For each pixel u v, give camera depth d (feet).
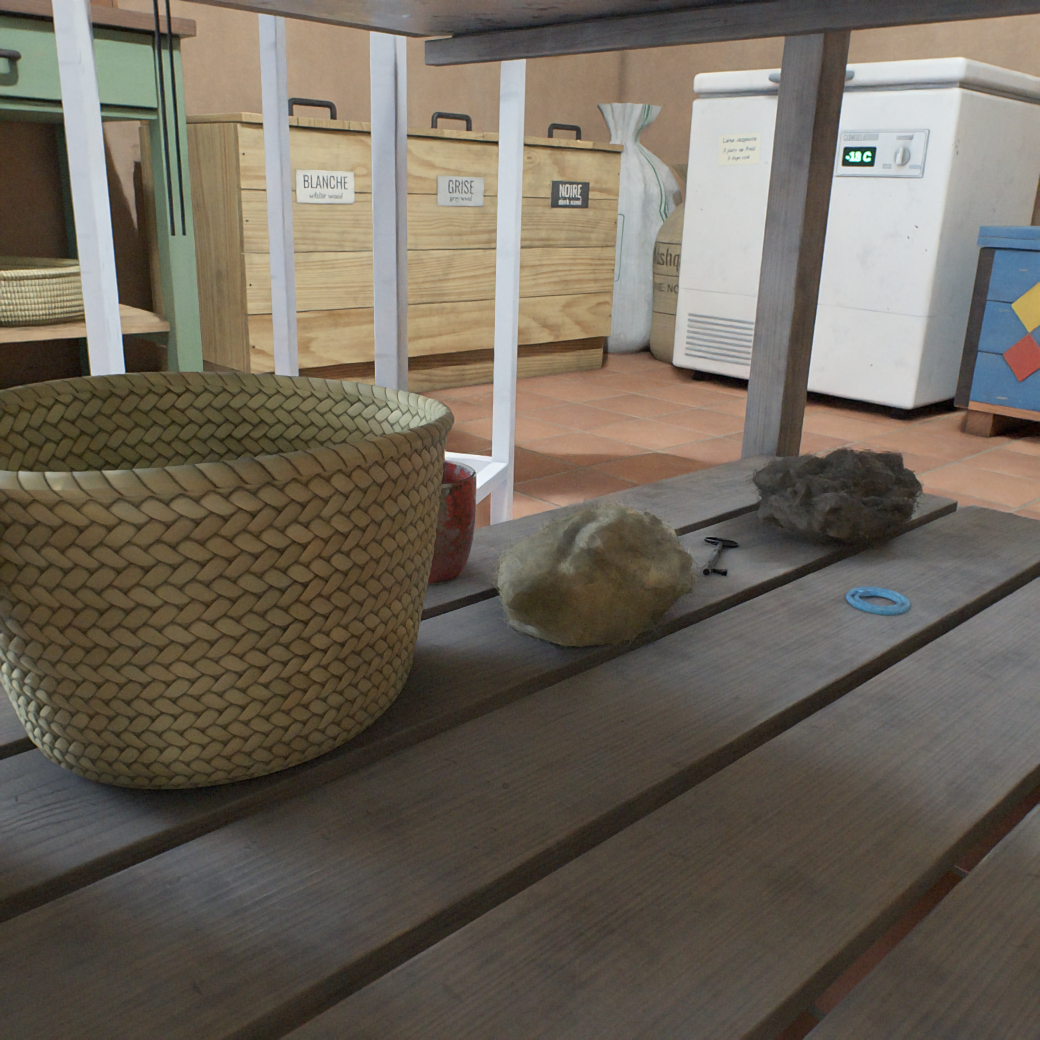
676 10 2.296
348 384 2.435
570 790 1.929
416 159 7.782
